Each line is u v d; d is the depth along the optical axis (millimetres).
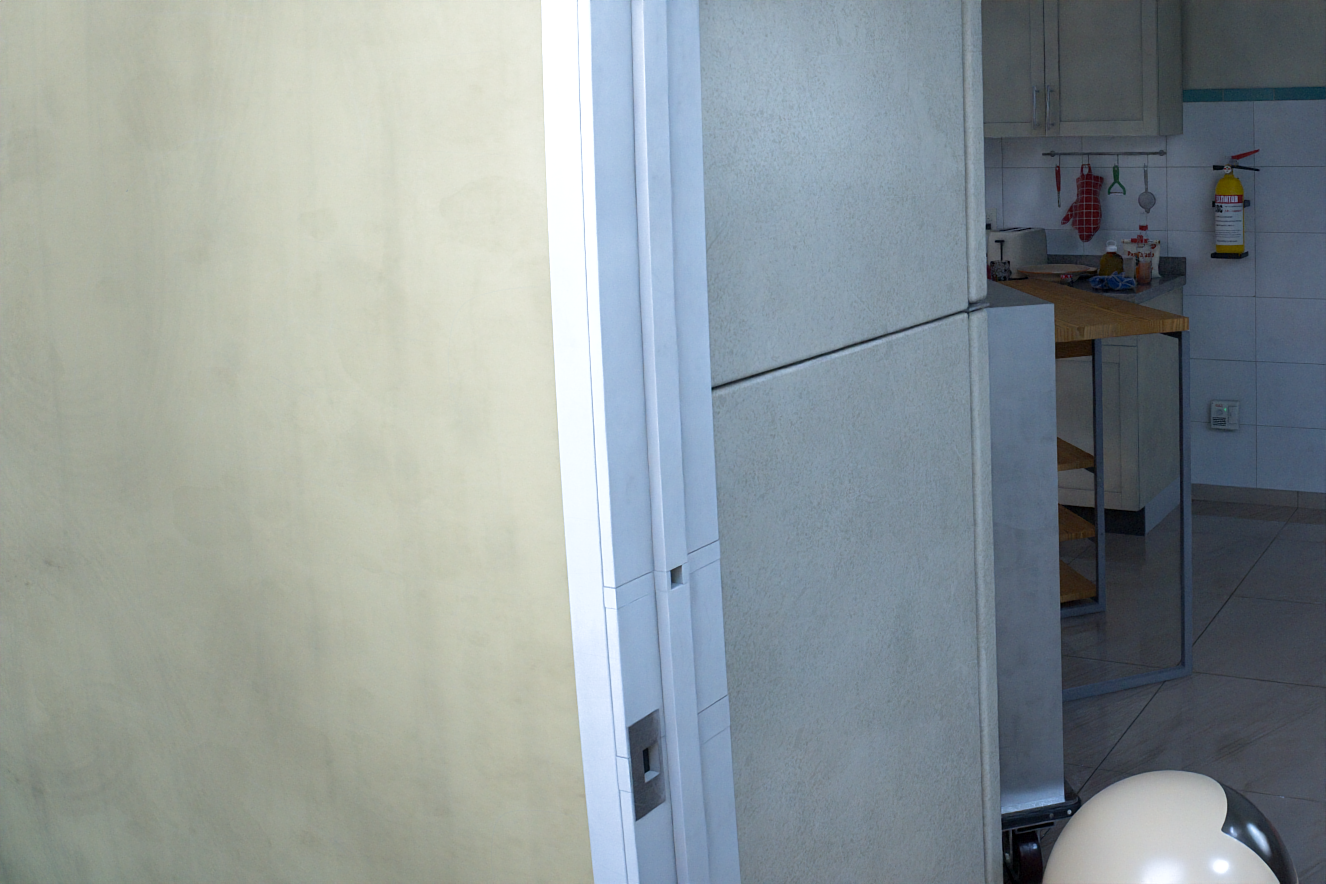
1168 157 5209
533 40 987
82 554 1253
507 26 996
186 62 1140
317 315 1091
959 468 1695
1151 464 4856
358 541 1091
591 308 973
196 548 1177
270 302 1113
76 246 1220
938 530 1640
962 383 1704
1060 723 2445
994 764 1793
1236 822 1617
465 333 1029
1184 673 3525
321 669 1122
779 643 1312
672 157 1050
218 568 1166
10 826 1368
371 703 1100
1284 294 5076
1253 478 5160
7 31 1251
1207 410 5211
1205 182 5162
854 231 1453
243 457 1141
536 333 1002
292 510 1120
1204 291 5188
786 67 1328
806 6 1361
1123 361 4701
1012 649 2405
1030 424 2398
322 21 1070
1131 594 4180
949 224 1669
